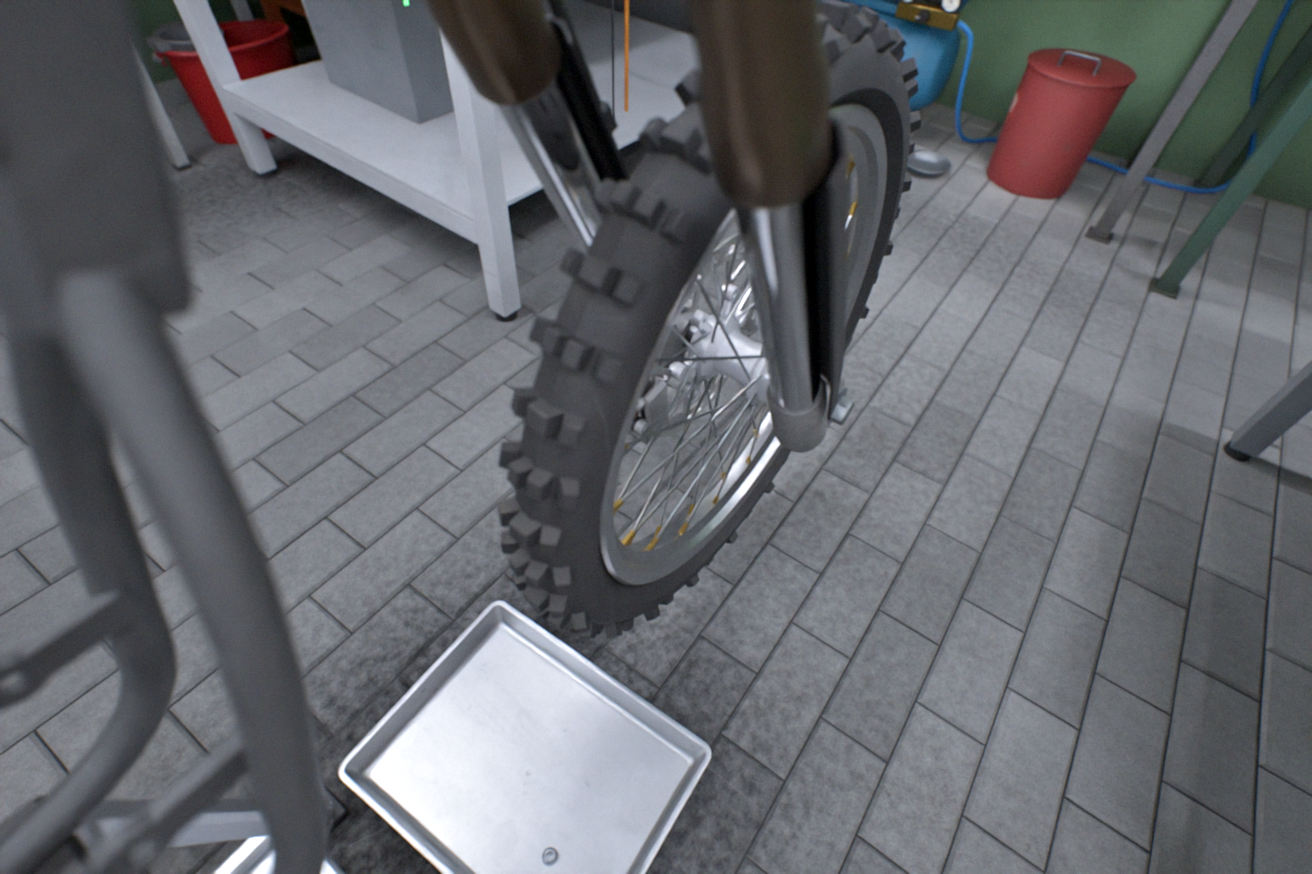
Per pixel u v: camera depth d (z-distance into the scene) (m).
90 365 0.200
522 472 0.490
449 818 0.798
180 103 2.033
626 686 0.920
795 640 0.980
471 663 0.925
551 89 0.429
